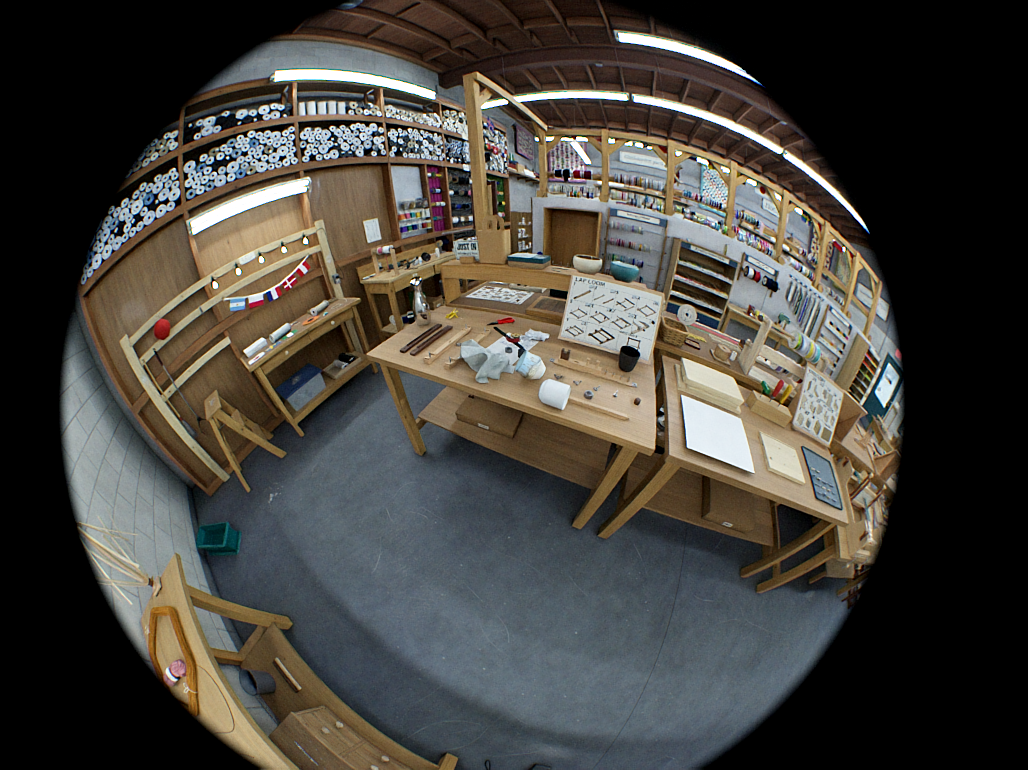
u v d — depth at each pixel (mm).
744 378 787
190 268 824
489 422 1434
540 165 2186
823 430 396
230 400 1574
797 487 365
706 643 535
